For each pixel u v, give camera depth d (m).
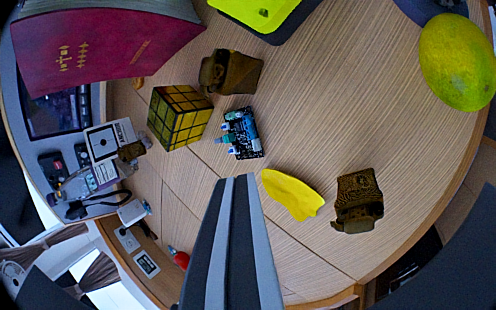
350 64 0.109
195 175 0.253
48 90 0.074
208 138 0.211
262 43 0.137
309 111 0.141
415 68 0.080
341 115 0.128
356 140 0.129
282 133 0.161
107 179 0.290
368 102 0.113
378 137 0.118
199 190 0.262
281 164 0.173
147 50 0.149
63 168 0.256
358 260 0.163
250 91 0.148
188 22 0.130
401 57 0.084
